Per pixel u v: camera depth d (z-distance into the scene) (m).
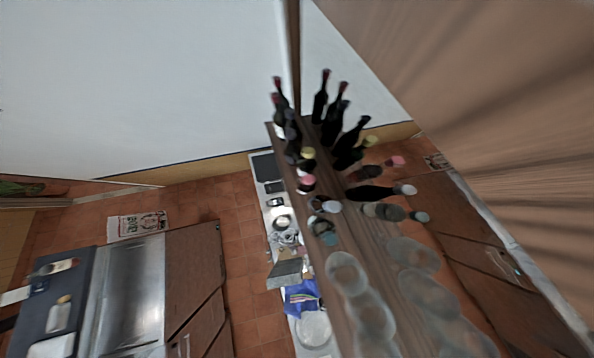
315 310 1.033
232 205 2.208
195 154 1.449
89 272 1.004
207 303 1.432
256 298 1.766
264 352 1.582
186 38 0.530
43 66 0.521
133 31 0.482
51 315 0.894
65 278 0.976
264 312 1.714
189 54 0.582
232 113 0.976
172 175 1.887
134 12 0.441
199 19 0.487
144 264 1.172
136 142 1.061
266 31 0.561
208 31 0.524
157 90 0.702
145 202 2.232
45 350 0.826
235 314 1.708
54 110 0.690
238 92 0.817
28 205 1.868
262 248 1.978
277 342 1.613
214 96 0.809
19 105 0.634
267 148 1.685
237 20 0.511
